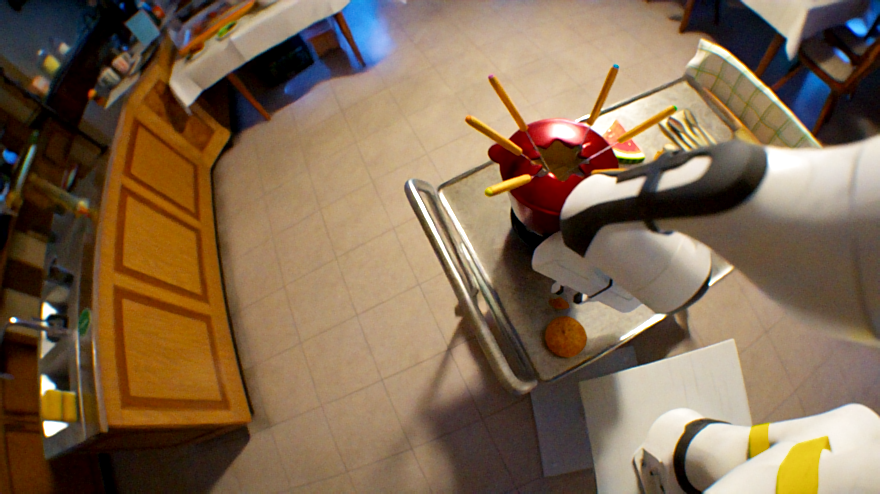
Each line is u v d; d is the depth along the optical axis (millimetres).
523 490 1229
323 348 1606
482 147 1809
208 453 1525
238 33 1522
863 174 88
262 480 1429
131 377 931
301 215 1899
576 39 1980
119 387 861
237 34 1523
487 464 1295
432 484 1305
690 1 1602
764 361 1163
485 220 723
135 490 1515
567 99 1818
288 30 1639
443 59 2118
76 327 856
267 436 1505
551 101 1833
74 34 2199
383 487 1334
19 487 872
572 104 1800
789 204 129
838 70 1033
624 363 1309
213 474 1479
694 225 191
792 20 1004
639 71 1801
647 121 414
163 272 1331
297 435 1481
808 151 131
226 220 2027
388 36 2337
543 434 1283
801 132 523
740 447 314
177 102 1704
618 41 1916
